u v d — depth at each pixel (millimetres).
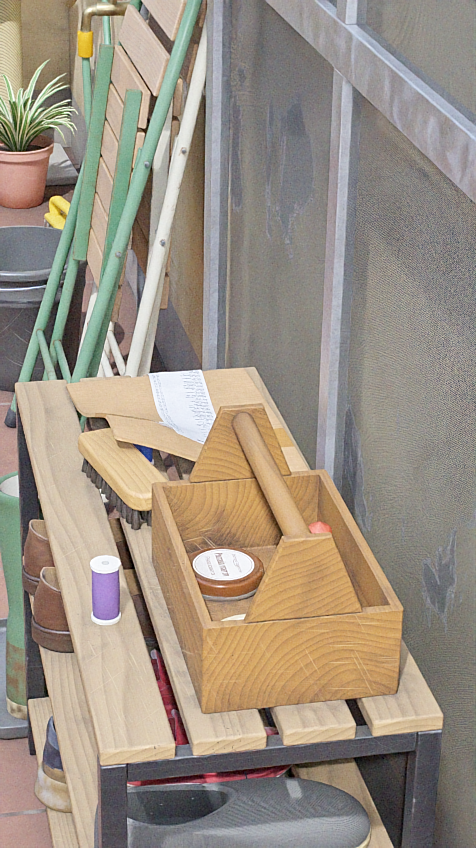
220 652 1431
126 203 2606
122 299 3713
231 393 2027
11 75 4371
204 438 1887
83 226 2956
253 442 1568
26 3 4521
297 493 1674
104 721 1444
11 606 2267
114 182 2637
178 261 3162
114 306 2723
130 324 3587
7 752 2266
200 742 1423
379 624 1452
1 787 2200
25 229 3366
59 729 1805
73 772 1740
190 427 1922
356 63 1686
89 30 3231
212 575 1605
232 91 2320
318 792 1642
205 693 1446
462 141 1401
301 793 1638
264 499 1670
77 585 1639
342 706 1470
